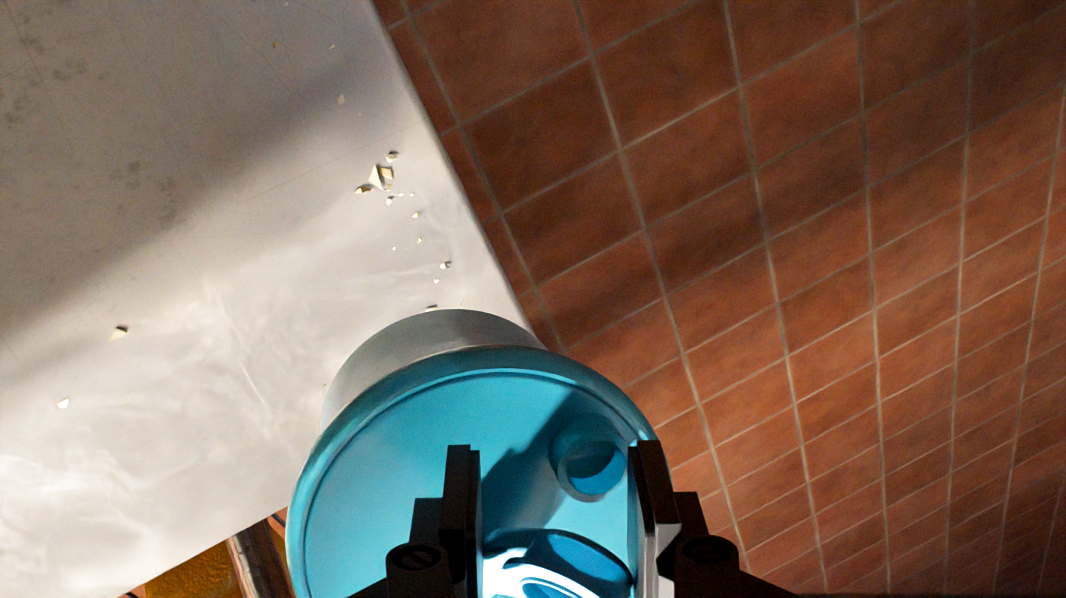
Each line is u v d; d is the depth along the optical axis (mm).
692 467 2643
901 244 2332
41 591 506
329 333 463
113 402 442
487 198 1770
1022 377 3019
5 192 359
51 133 351
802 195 2084
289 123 384
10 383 415
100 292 402
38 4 322
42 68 335
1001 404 3087
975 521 3643
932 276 2470
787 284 2269
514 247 1873
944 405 2949
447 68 1565
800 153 1998
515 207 1809
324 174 405
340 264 439
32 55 331
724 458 2674
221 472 498
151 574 529
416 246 448
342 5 360
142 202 383
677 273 2099
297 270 432
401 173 419
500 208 1797
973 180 2273
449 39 1533
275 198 404
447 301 478
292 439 501
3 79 333
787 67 1832
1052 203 2456
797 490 2955
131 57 344
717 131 1872
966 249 2448
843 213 2175
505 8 1534
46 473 455
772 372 2485
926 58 1953
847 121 1987
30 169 357
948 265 2465
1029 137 2245
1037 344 2915
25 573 493
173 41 346
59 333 408
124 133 361
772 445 2724
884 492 3189
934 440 3078
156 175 377
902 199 2221
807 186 2072
